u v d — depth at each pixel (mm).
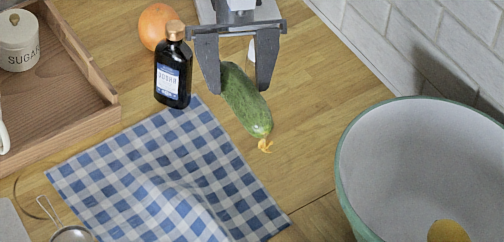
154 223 1594
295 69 1804
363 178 1574
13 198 1638
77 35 1875
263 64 1558
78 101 1758
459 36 1573
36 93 1773
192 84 1788
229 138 1703
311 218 1597
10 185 1655
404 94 1743
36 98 1766
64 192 1640
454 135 1574
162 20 1790
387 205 1588
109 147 1697
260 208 1608
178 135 1709
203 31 1572
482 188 1555
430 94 1681
